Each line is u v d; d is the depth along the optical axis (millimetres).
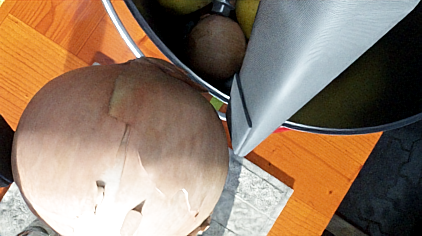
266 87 86
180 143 97
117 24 238
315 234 473
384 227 1369
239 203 448
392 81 309
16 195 401
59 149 90
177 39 428
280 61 76
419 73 294
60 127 92
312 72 74
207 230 442
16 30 400
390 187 1370
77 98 95
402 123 236
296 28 66
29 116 100
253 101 97
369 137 483
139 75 106
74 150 89
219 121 119
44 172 91
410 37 339
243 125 107
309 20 62
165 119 97
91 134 90
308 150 467
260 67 88
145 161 91
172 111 100
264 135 107
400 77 307
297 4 64
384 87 308
